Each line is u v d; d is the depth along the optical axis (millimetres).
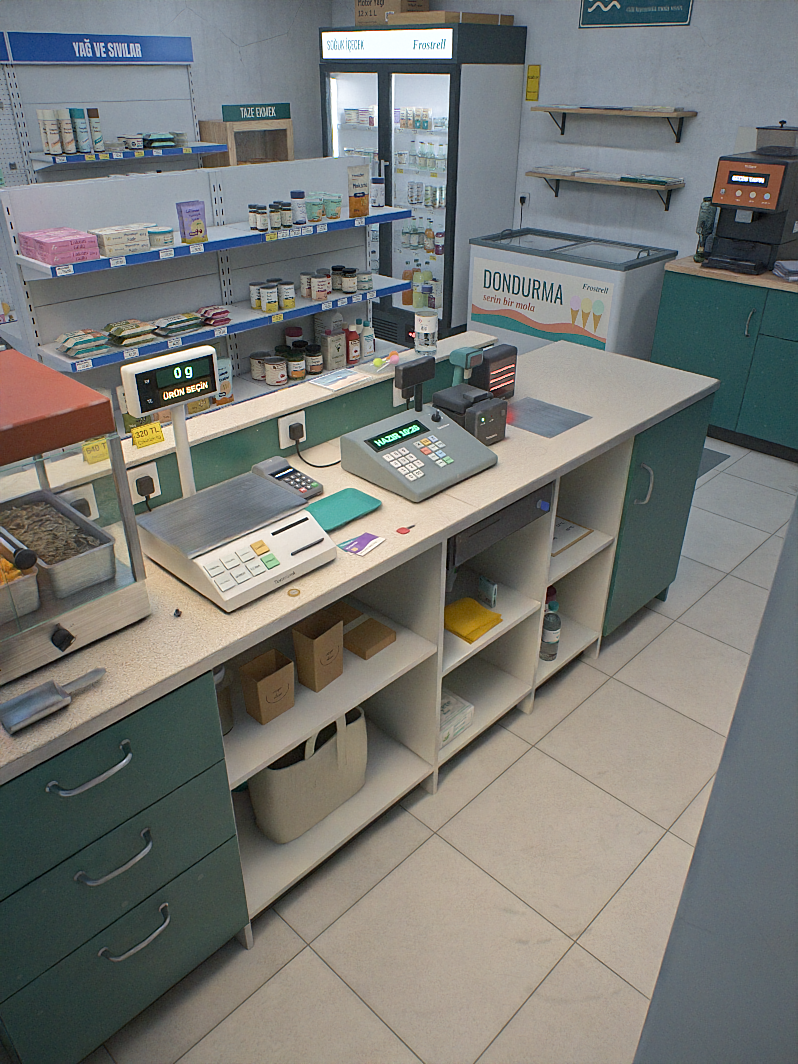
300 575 1612
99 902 1444
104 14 4825
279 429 2061
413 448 2005
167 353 3593
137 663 1393
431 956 1876
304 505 1684
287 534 1630
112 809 1385
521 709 2589
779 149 3906
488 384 2381
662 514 2727
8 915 1304
